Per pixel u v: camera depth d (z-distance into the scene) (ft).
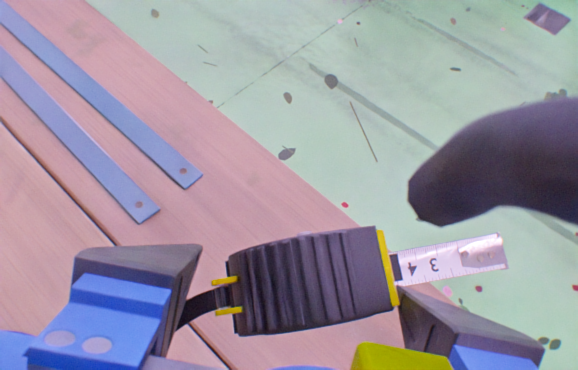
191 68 5.364
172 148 1.322
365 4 6.132
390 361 0.349
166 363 0.360
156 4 5.920
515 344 0.434
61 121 1.353
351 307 0.541
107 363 0.328
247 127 4.952
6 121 1.355
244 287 0.571
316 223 1.231
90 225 1.196
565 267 4.280
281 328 0.539
